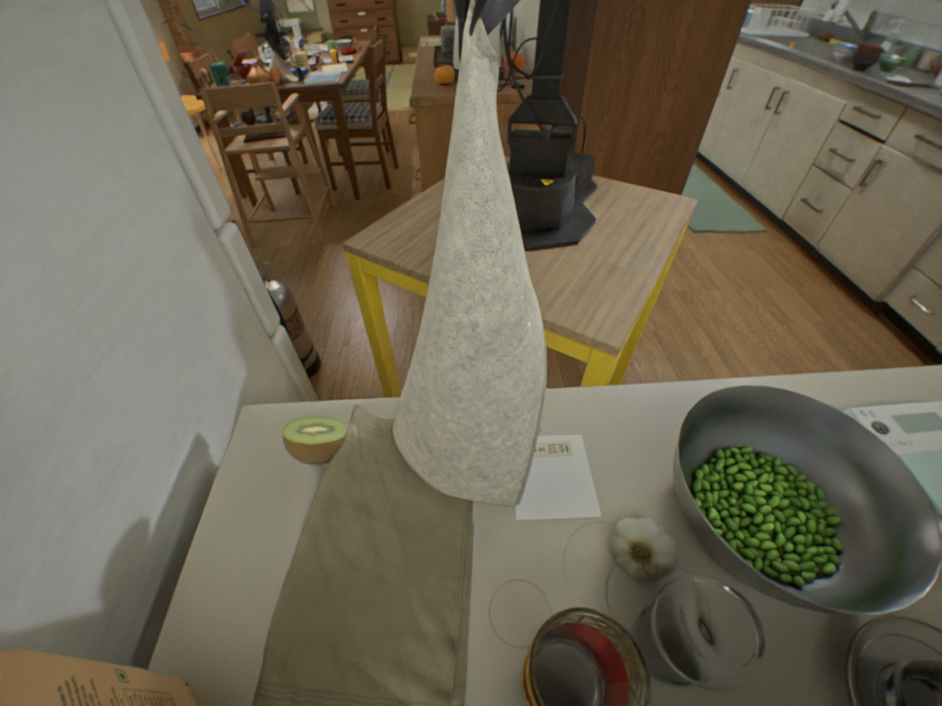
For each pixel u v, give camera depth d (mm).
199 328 441
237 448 402
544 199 612
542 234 646
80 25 289
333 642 284
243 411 433
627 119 1192
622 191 767
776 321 1762
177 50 3524
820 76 1896
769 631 282
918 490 276
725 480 362
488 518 348
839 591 273
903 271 1597
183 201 420
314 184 2876
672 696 259
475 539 336
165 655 280
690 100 1156
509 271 218
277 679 268
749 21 2451
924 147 1458
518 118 580
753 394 350
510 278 221
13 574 229
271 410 433
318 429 376
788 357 1612
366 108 2548
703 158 2980
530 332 256
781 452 357
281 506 359
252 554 331
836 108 1815
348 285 2020
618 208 720
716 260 2096
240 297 533
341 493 361
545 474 374
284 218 2207
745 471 346
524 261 233
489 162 183
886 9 1977
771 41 2383
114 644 298
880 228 1665
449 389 269
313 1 5348
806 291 1905
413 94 1154
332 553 327
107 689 174
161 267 383
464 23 156
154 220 375
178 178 412
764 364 1590
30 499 245
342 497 359
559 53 524
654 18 1006
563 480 369
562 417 418
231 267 513
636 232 662
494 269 212
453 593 304
